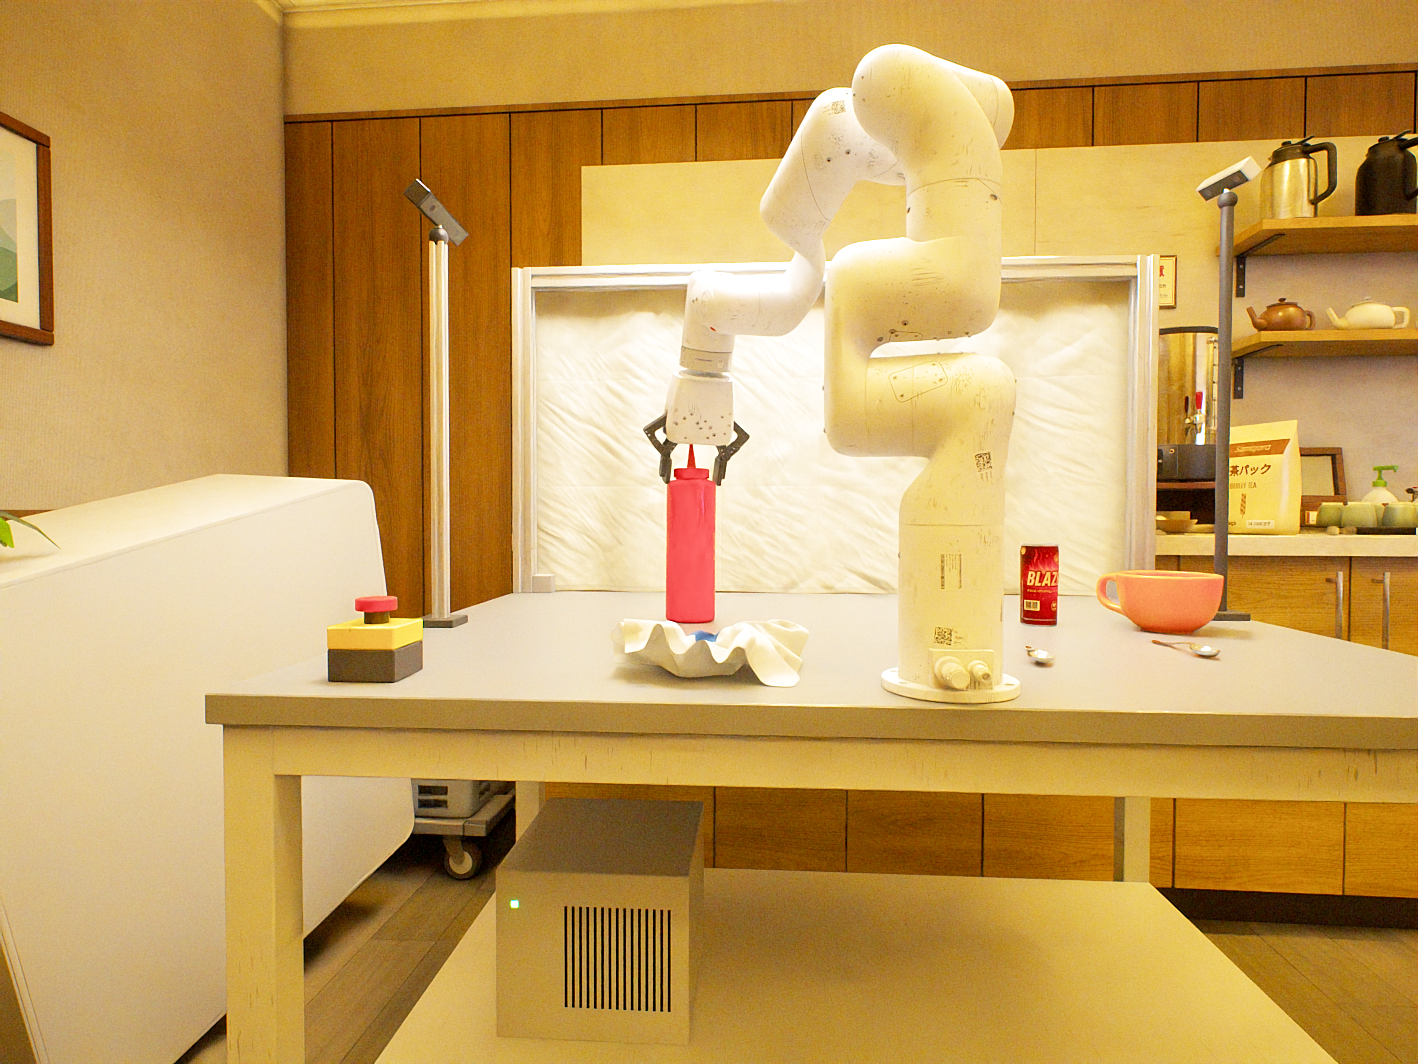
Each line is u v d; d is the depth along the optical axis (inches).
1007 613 52.44
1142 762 27.19
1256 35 93.75
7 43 67.30
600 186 101.03
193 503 58.81
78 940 46.38
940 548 28.32
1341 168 93.03
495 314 102.95
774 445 65.52
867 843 74.26
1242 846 71.21
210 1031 58.18
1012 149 96.59
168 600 50.51
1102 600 47.65
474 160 102.70
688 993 42.52
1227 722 26.58
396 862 86.22
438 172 103.18
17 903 43.15
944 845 73.61
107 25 77.30
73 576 44.92
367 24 103.55
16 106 68.12
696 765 28.29
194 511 56.29
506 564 103.64
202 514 55.35
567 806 52.33
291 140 104.88
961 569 28.13
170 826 51.57
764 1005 46.11
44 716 43.90
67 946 45.81
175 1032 52.80
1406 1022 59.41
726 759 28.21
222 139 93.32
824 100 33.38
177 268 86.42
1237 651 38.22
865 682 31.15
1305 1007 61.19
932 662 28.17
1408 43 92.28
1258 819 71.03
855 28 97.93
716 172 99.65
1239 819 71.18
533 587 65.24
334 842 65.87
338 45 103.98
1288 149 87.83
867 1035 43.48
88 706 46.14
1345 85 93.00
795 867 74.93
